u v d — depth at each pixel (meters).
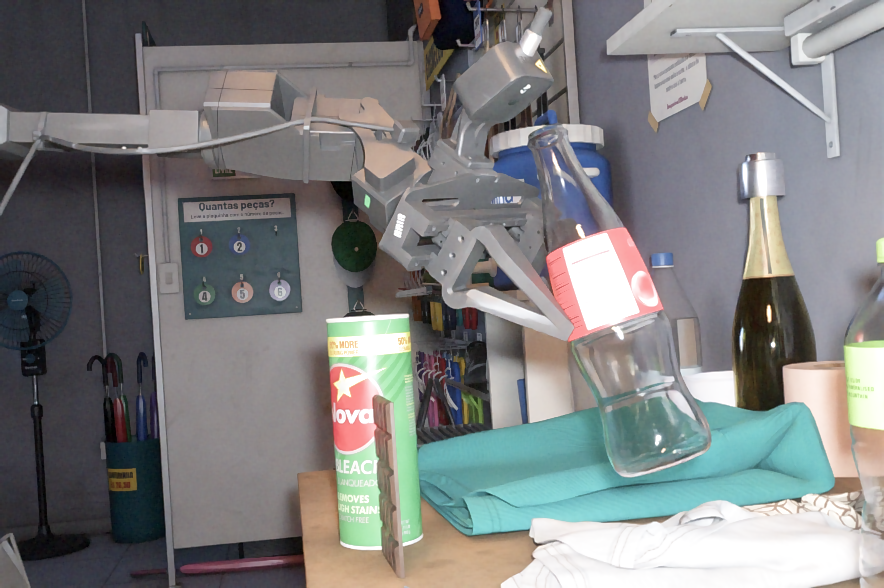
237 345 3.718
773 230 1.051
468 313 2.942
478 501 0.773
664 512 0.780
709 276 1.411
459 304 0.573
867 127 1.015
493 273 1.736
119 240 4.714
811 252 1.137
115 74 4.723
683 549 0.599
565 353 1.606
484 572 0.666
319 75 3.784
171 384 3.678
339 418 0.758
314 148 0.655
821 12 0.947
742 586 0.566
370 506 0.746
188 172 3.700
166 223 3.670
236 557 4.043
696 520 0.676
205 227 3.695
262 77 0.646
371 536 0.746
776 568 0.598
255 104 0.631
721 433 0.820
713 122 1.368
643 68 1.610
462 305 0.572
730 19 1.019
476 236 0.560
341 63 3.783
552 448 1.002
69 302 4.362
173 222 3.689
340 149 0.655
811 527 0.635
